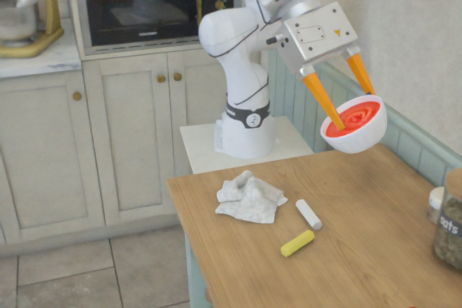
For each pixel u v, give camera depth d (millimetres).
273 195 1150
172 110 2211
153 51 2067
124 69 2064
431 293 918
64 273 2297
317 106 1773
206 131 1576
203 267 982
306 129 1882
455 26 1100
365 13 1415
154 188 2377
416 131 1255
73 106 2072
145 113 2189
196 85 2199
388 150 1361
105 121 2143
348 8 1494
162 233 2536
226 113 1429
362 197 1176
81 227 2347
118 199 2346
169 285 2229
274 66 2078
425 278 951
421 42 1212
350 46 806
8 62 1958
